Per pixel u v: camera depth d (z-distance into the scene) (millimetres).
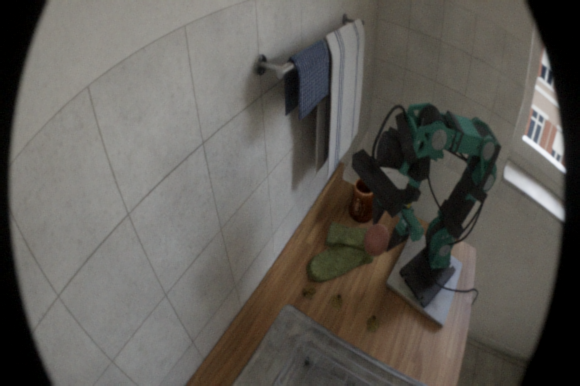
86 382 254
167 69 300
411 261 732
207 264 481
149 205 333
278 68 431
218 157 435
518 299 979
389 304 679
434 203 1194
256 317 684
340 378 565
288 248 754
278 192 647
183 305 445
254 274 652
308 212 840
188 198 398
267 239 662
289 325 664
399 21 928
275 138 571
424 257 667
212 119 399
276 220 677
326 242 824
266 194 601
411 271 709
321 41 503
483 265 1107
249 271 626
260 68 454
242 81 433
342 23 704
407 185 521
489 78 760
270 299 719
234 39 387
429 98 996
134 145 288
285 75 430
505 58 668
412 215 538
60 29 153
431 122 444
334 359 600
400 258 755
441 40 845
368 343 613
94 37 196
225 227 502
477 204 1021
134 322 343
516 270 948
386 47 1022
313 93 505
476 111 863
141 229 328
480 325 1253
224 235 505
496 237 995
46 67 151
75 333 237
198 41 329
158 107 306
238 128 459
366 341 618
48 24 136
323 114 654
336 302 697
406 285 692
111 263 289
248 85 449
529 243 843
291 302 711
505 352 1141
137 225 320
